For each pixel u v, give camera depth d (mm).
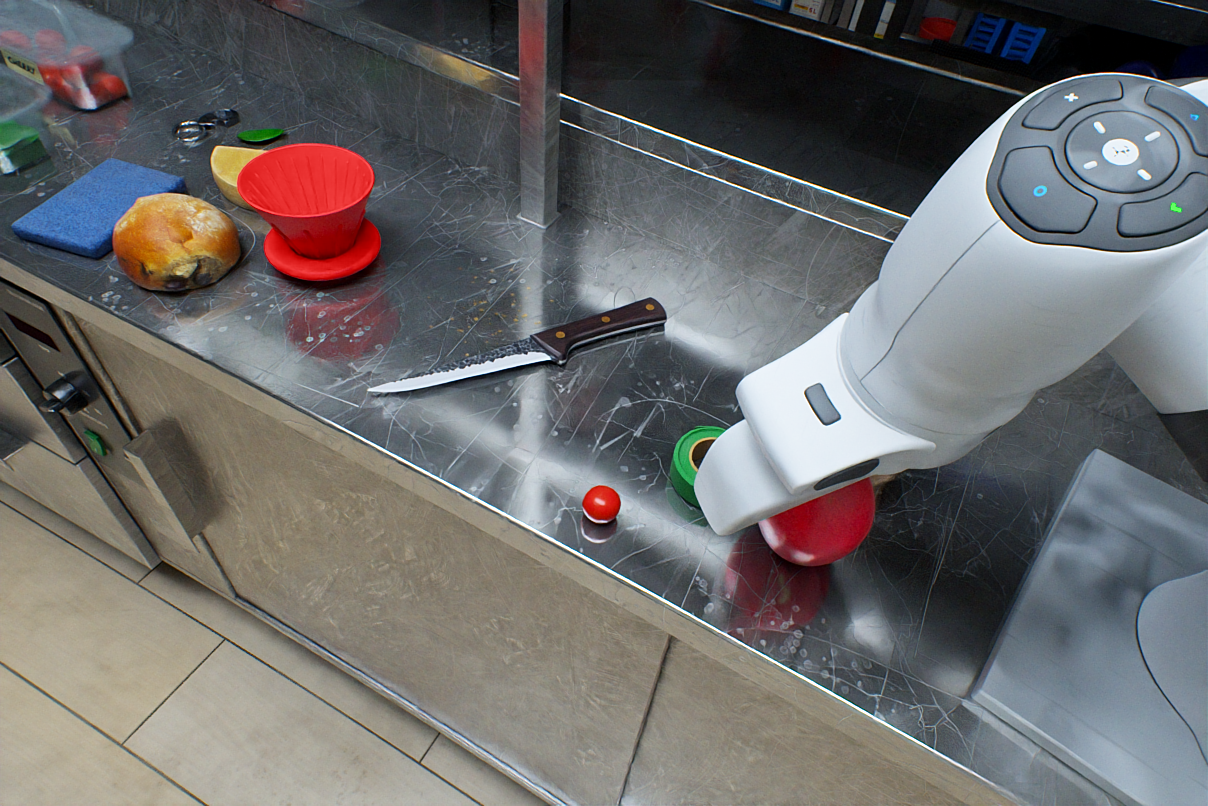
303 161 752
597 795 1027
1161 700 536
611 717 828
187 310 716
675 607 561
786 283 799
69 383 949
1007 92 861
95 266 743
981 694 528
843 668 542
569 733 928
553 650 790
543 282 785
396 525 782
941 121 808
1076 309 267
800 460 370
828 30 924
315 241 717
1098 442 703
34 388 1011
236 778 1271
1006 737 523
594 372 708
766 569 588
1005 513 642
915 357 322
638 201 824
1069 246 253
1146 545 617
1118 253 250
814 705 546
